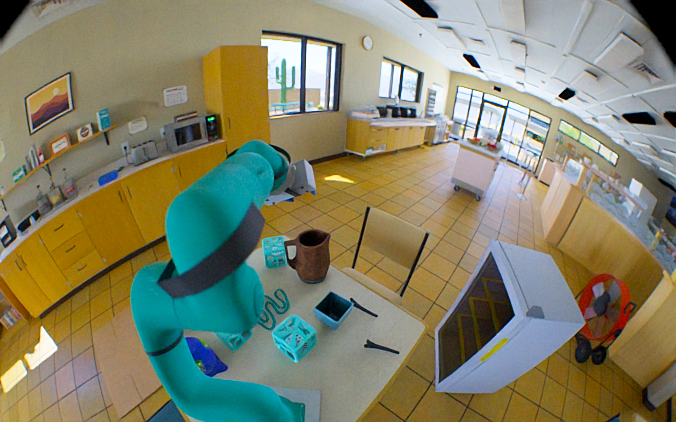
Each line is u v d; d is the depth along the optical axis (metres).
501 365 0.814
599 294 1.087
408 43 3.848
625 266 1.428
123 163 1.704
